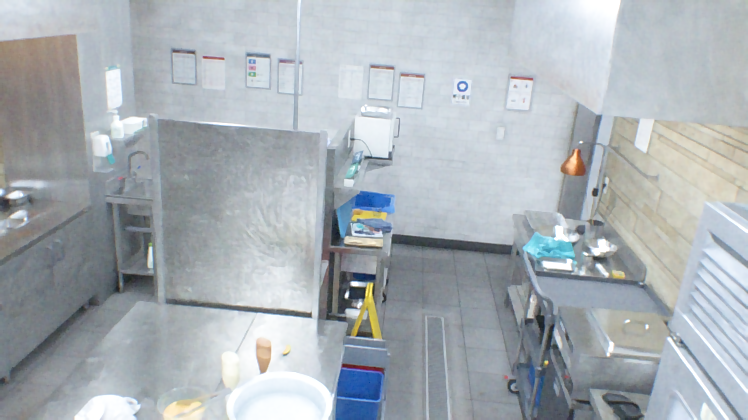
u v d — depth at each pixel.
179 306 2.961
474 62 5.381
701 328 1.261
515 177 5.700
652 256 3.534
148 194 4.807
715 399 1.174
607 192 4.412
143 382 2.384
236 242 2.876
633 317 2.855
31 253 3.563
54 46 3.846
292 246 2.861
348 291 4.521
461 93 5.476
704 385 1.216
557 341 2.947
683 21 1.955
